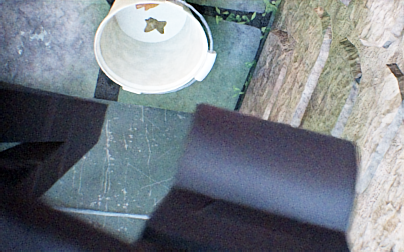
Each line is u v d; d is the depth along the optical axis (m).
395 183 0.615
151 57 1.083
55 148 0.118
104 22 0.919
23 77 1.124
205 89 1.215
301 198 0.063
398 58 0.671
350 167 0.066
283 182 0.063
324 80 0.834
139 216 0.940
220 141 0.065
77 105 0.121
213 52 0.991
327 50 0.865
